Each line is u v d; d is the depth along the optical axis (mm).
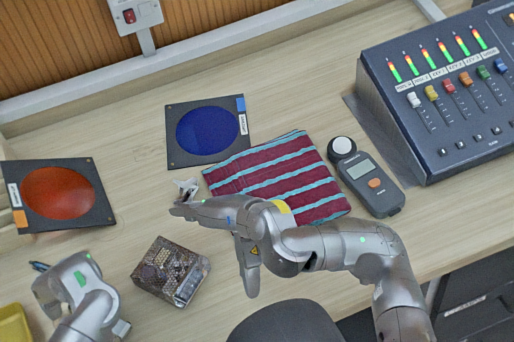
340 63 1317
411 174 1141
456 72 1161
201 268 1062
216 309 1026
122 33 1175
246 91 1295
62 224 1088
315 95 1273
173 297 1008
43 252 1116
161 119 1270
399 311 779
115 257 1097
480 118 1123
